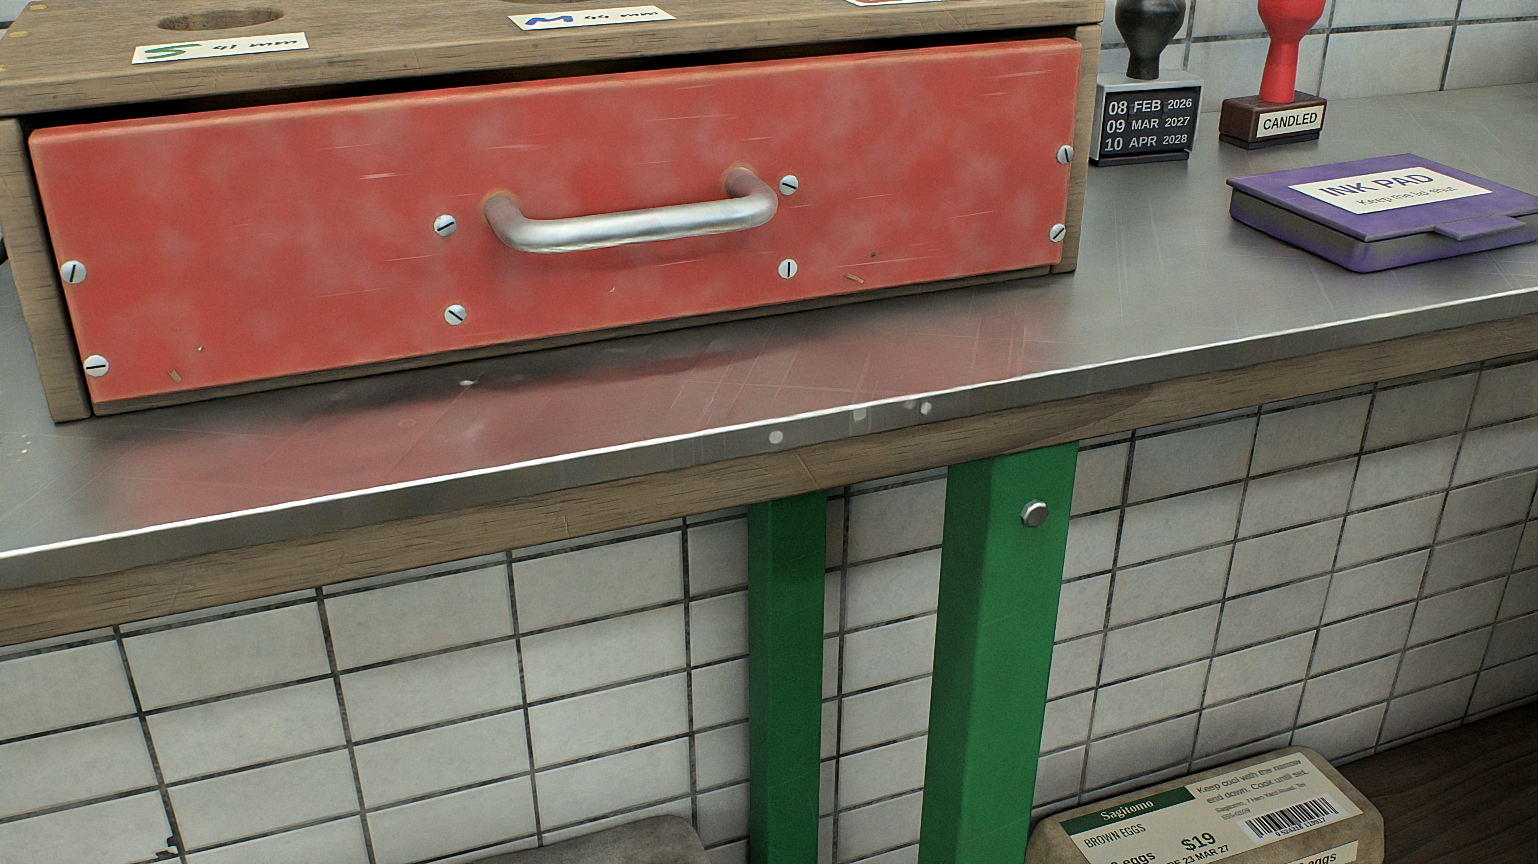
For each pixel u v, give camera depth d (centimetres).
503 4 45.4
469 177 40.8
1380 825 92.6
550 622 74.7
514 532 39.4
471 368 44.1
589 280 43.7
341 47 39.2
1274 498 91.6
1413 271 52.2
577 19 42.6
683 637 78.5
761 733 79.1
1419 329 49.3
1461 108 76.1
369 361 42.3
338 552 37.6
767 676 76.0
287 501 36.4
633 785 82.2
